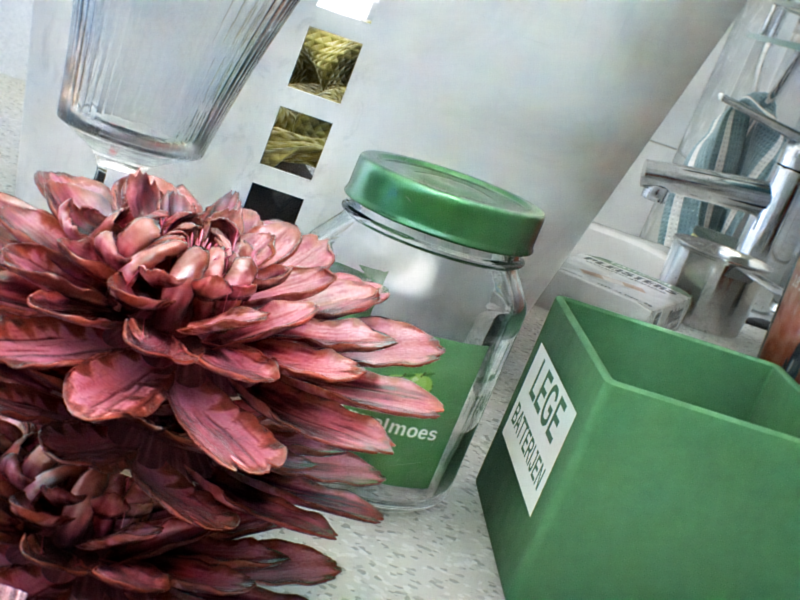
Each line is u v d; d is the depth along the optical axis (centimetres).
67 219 32.7
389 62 55.9
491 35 55.1
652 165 126.8
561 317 49.0
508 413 51.3
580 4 54.7
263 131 57.4
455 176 49.4
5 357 29.6
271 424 36.9
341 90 62.5
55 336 31.6
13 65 221.9
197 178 58.4
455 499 50.3
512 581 43.2
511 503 46.5
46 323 31.6
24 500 33.6
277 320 33.1
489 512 48.8
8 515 33.7
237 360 32.0
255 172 58.1
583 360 44.5
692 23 57.2
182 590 35.7
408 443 45.8
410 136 56.9
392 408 33.1
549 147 57.8
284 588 39.5
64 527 33.6
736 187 126.4
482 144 57.0
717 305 94.1
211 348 32.6
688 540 42.7
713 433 41.9
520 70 55.7
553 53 55.5
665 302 86.2
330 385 34.2
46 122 61.1
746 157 158.6
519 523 44.8
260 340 32.6
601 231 146.9
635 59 56.8
